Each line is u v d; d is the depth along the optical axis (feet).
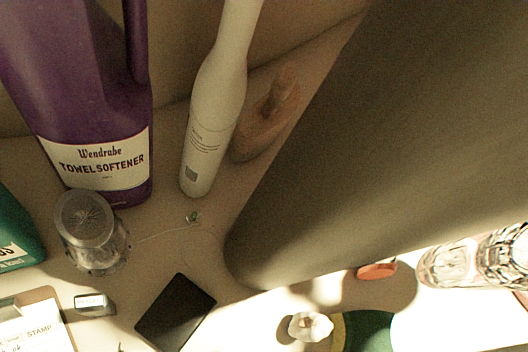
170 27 0.944
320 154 0.472
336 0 1.129
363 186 0.420
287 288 1.133
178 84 1.093
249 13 0.637
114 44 0.696
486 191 0.361
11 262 0.949
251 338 1.104
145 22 0.640
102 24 0.685
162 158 1.134
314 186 0.492
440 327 1.158
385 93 0.374
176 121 1.148
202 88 0.760
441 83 0.330
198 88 0.770
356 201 0.439
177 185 1.131
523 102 0.302
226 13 0.652
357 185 0.425
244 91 0.780
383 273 1.069
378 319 1.051
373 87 0.390
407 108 0.355
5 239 0.812
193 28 0.971
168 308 1.037
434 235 0.453
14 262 0.955
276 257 0.715
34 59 0.582
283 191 0.584
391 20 0.390
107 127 0.718
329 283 1.147
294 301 1.131
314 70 1.198
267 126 1.045
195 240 1.119
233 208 1.142
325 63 1.202
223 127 0.804
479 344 1.160
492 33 0.302
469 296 1.173
